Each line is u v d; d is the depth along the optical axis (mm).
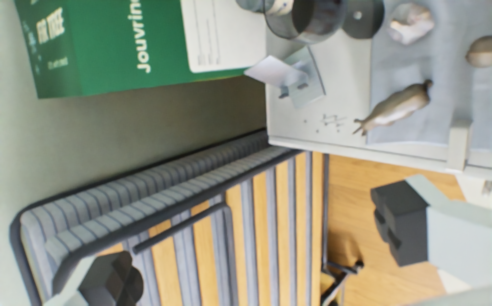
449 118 446
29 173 714
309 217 1096
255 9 510
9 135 671
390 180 1335
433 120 461
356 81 524
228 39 718
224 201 749
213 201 721
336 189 1521
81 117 786
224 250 778
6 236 694
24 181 708
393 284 1447
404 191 83
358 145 551
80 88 497
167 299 639
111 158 863
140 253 551
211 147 1028
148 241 563
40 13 539
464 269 72
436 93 449
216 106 1127
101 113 823
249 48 773
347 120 553
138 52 558
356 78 523
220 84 1125
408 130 489
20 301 737
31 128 703
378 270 1482
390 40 472
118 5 521
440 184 1203
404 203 79
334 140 579
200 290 735
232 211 751
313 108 591
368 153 545
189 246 686
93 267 94
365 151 547
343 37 519
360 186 1434
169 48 605
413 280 1375
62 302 82
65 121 758
